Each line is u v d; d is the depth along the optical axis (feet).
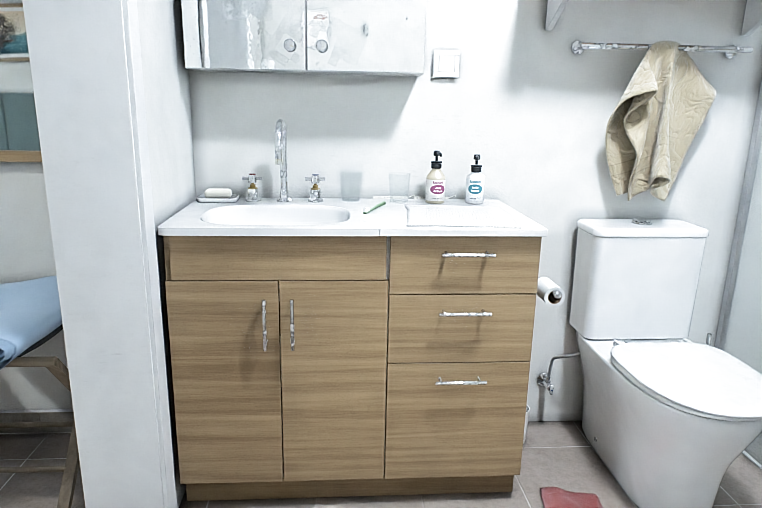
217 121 6.103
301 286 5.031
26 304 5.431
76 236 4.441
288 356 5.186
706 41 6.239
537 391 7.162
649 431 5.327
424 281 5.096
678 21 6.167
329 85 6.089
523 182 6.490
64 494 5.493
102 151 4.297
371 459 5.506
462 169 6.407
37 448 6.510
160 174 5.014
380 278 5.065
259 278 4.991
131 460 4.946
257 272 4.977
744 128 6.507
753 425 4.820
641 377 5.250
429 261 5.053
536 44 6.127
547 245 6.695
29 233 6.255
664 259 6.169
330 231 4.857
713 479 5.273
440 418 5.446
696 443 4.977
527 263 5.119
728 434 4.836
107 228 4.441
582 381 7.169
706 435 4.882
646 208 6.664
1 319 4.984
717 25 6.204
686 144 6.267
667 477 5.368
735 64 6.321
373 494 5.829
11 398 6.712
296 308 5.078
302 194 6.356
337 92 6.112
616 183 6.351
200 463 5.394
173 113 5.410
